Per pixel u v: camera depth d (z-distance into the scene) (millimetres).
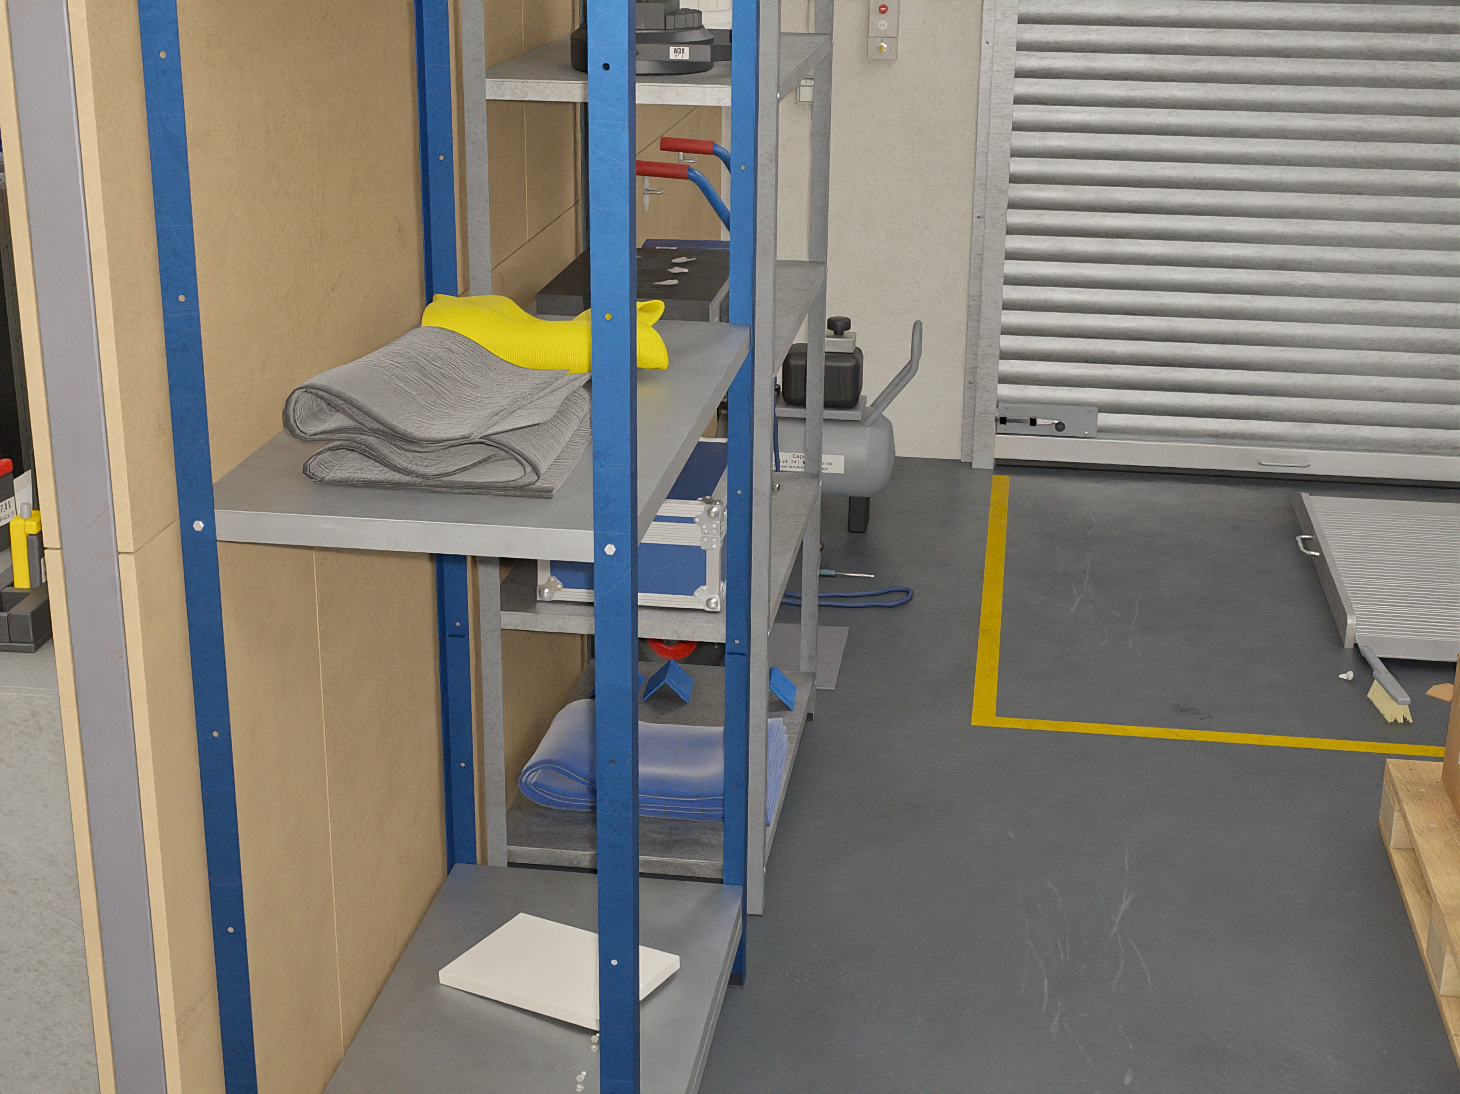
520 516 2245
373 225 2910
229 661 2461
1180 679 4733
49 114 2031
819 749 4353
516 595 3639
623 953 2360
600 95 2047
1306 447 6153
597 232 2092
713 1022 3127
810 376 4278
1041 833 4000
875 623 5045
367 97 2851
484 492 2314
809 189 6162
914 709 4556
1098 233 6028
